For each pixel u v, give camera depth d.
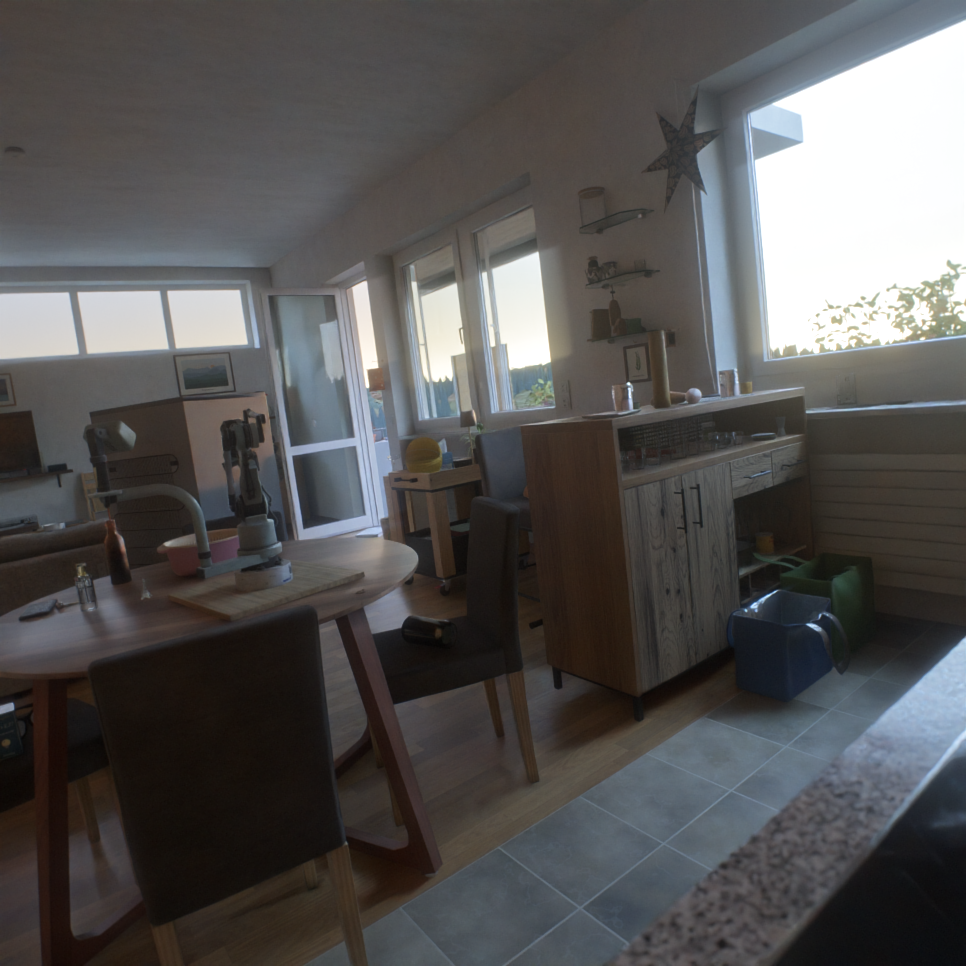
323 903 1.578
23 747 1.568
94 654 1.320
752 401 2.601
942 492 2.579
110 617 1.597
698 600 2.413
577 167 3.698
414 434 5.861
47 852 1.383
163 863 1.062
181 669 1.023
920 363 2.704
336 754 2.301
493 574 1.951
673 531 2.314
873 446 2.850
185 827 1.074
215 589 1.691
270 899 1.611
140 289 7.011
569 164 3.742
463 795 1.967
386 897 1.576
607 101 3.453
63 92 3.282
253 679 1.090
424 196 4.931
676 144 3.009
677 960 0.303
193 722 1.051
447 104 4.047
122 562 1.967
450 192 4.669
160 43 2.994
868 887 0.323
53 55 2.951
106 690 0.979
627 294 3.573
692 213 3.171
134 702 1.001
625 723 2.271
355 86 3.671
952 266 3.420
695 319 3.262
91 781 2.291
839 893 0.322
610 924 1.410
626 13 3.244
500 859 1.665
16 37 2.771
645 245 3.424
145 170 4.422
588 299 3.804
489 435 3.167
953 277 3.462
